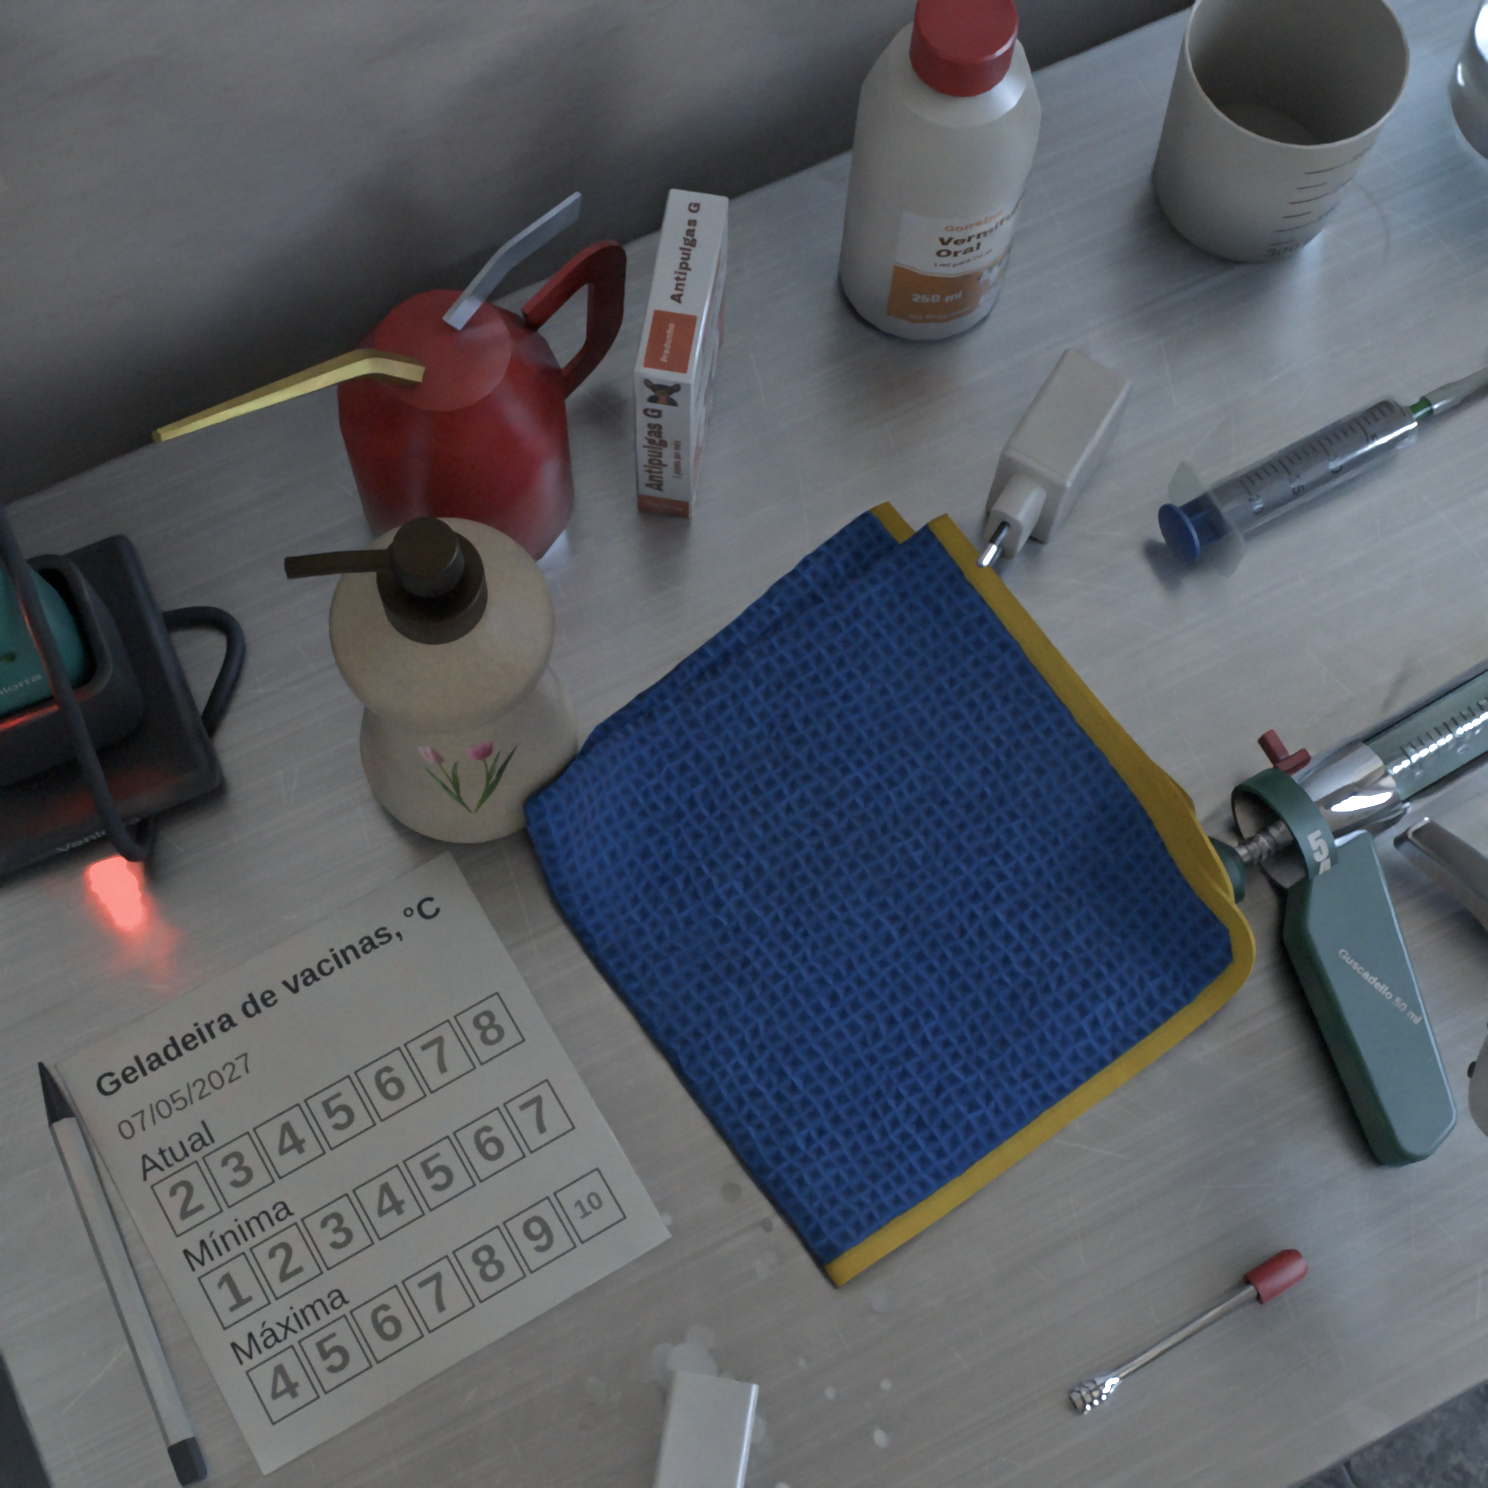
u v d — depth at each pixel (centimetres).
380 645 72.4
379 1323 78.6
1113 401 85.2
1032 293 92.1
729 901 82.9
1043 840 83.9
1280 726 86.6
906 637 86.2
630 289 91.7
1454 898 84.6
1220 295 92.3
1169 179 91.4
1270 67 92.7
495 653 72.6
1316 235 92.5
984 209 83.0
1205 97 85.2
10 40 71.6
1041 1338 79.2
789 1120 80.3
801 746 84.8
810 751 84.7
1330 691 87.1
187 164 80.8
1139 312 92.0
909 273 86.7
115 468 88.6
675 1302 79.3
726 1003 81.7
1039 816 84.2
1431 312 92.3
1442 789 83.4
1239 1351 79.3
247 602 87.0
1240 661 87.3
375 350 75.3
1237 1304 79.0
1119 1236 80.4
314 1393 77.9
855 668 85.8
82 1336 78.4
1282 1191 81.1
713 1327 79.0
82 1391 77.8
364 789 84.8
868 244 86.7
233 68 77.5
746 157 97.3
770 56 91.6
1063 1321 79.4
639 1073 81.8
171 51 75.4
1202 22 88.5
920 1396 78.5
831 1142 80.1
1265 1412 78.7
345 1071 81.3
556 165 91.3
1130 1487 77.8
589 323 86.3
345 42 79.0
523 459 80.4
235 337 91.4
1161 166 92.0
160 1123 80.6
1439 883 83.6
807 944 82.4
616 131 91.2
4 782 81.6
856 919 82.8
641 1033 82.2
